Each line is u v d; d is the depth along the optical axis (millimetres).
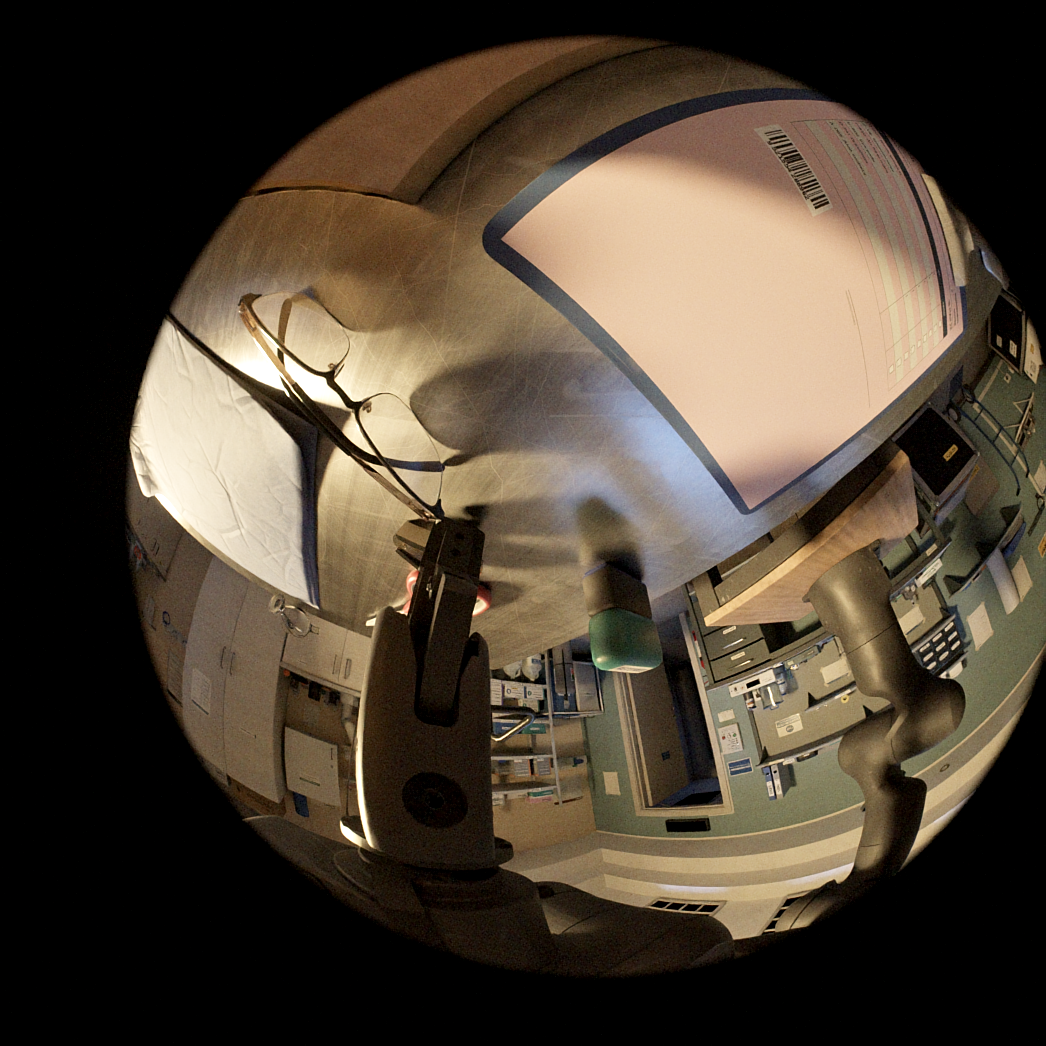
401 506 152
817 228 58
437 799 83
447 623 81
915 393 125
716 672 1709
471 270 76
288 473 106
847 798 764
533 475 151
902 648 229
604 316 94
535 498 163
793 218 58
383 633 76
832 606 356
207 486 83
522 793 1680
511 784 1854
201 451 63
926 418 1031
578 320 95
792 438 147
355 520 153
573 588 245
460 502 157
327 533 157
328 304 64
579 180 54
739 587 398
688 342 105
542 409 124
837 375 116
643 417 134
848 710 1231
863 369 112
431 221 56
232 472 90
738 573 407
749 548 2059
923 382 116
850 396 126
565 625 307
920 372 107
